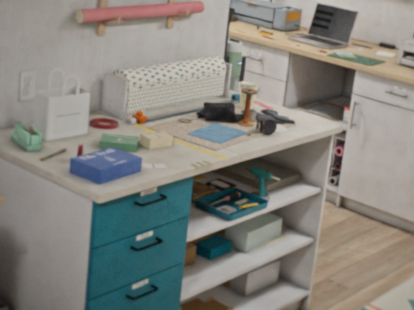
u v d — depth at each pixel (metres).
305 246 4.030
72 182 2.843
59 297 2.968
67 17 3.409
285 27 5.873
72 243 2.888
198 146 3.339
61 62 3.442
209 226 3.378
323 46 5.470
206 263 3.615
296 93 5.603
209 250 3.641
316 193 3.953
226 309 3.791
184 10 3.824
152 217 3.018
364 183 5.220
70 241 2.893
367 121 5.152
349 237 4.962
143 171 3.012
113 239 2.891
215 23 4.109
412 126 4.971
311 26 5.790
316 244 3.991
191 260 3.590
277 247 3.845
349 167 5.272
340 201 5.389
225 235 3.801
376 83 5.082
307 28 6.113
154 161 3.122
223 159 3.227
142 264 3.038
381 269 4.601
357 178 5.246
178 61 3.850
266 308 3.841
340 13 5.682
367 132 5.162
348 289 4.335
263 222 3.856
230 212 3.495
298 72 5.562
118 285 2.967
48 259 2.980
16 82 3.295
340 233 5.003
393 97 5.023
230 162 3.263
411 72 5.077
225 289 3.969
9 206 3.082
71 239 2.888
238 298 3.901
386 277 4.514
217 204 3.599
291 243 3.903
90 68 3.568
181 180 3.091
